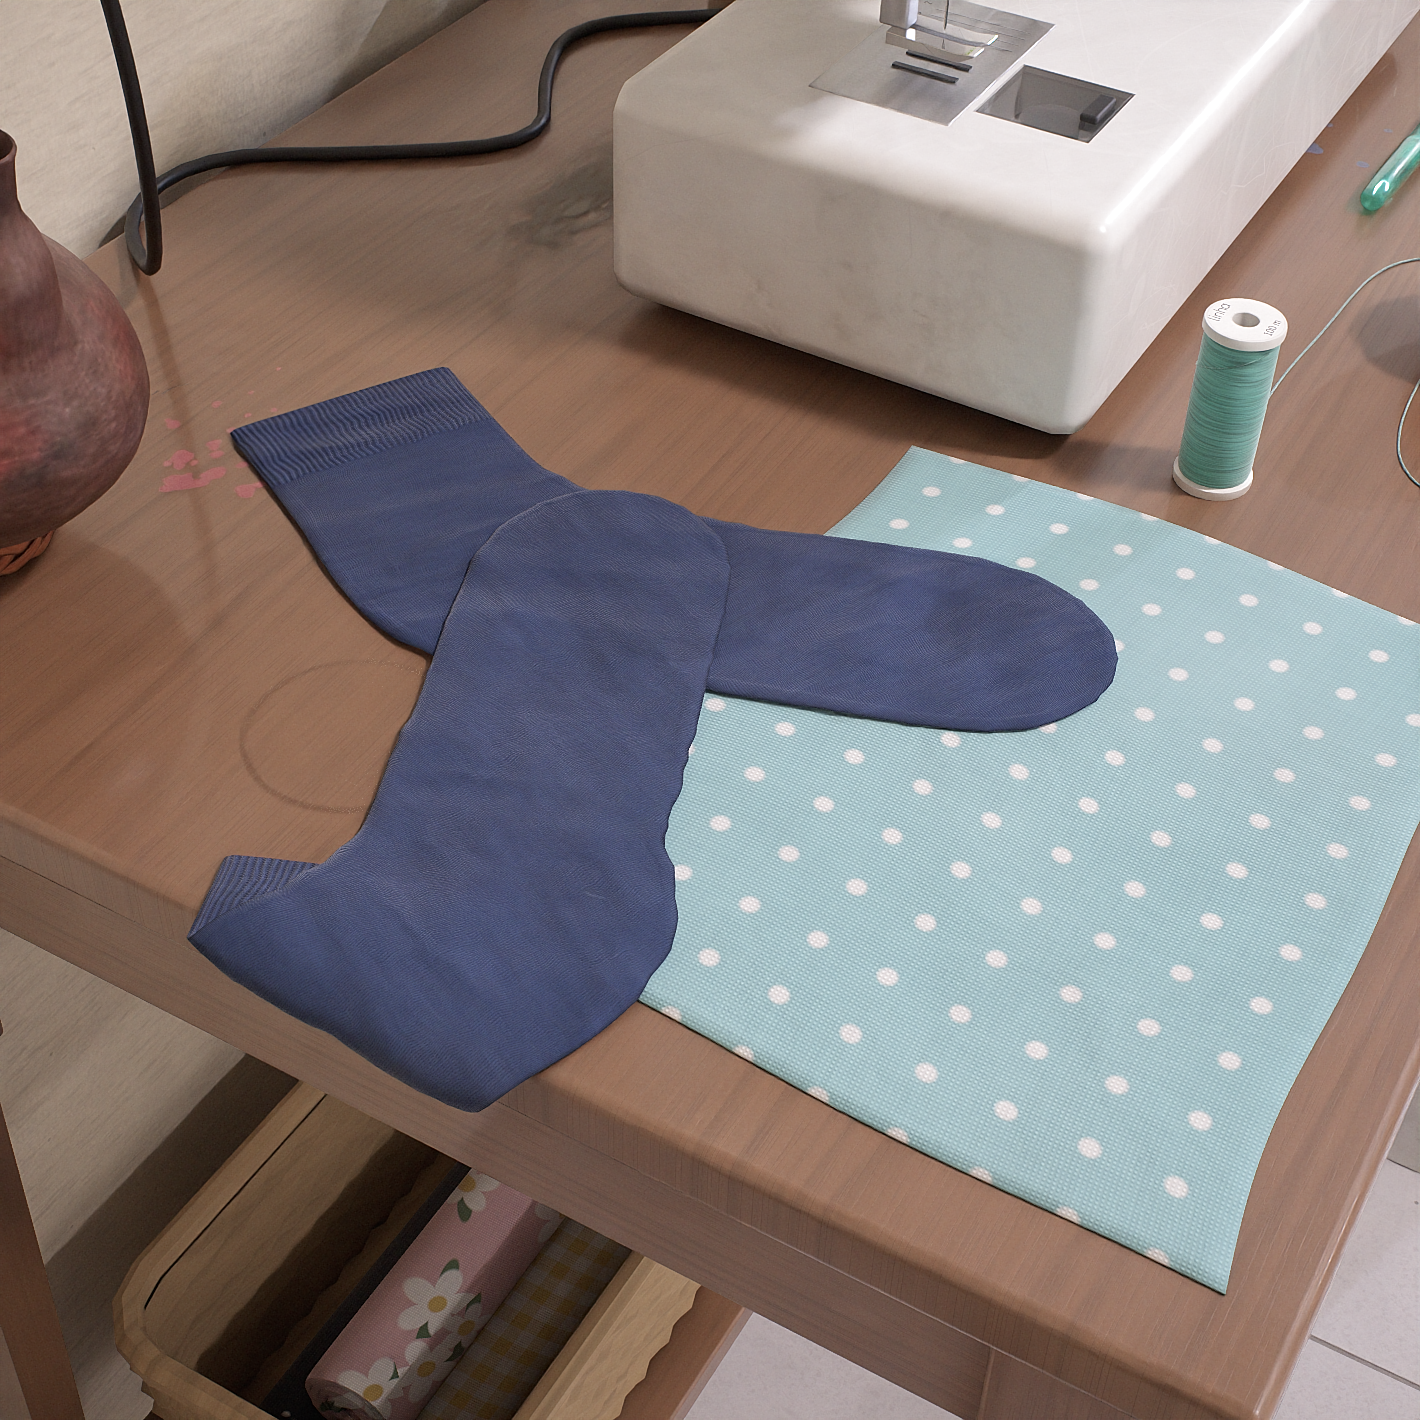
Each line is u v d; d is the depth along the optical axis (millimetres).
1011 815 570
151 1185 1058
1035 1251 473
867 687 601
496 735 583
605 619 617
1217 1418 449
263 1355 1069
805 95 687
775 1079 505
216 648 611
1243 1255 473
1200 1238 475
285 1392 1012
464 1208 1036
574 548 641
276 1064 634
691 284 717
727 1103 499
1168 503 673
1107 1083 506
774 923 540
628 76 872
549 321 739
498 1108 586
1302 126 790
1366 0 808
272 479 665
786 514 663
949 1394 555
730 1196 492
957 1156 489
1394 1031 521
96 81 762
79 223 780
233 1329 1041
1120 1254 473
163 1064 1029
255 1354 1065
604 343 730
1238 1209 481
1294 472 687
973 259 657
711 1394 1284
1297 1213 482
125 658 606
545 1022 511
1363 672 615
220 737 584
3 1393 913
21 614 619
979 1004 522
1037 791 577
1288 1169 490
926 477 678
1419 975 534
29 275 548
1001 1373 524
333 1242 1097
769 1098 501
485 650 606
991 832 565
